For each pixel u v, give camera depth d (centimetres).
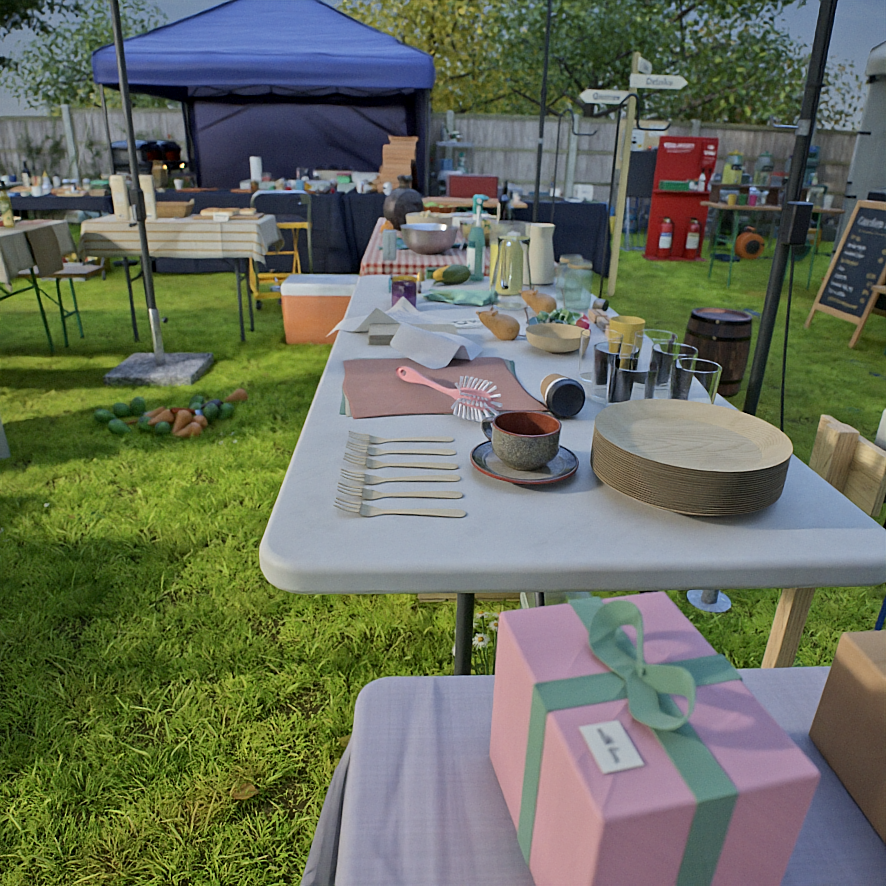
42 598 184.3
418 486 90.5
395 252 267.3
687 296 602.5
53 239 351.8
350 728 147.6
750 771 33.3
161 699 152.1
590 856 32.1
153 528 221.5
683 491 81.4
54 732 142.7
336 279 434.7
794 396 360.5
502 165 1075.7
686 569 75.5
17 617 176.7
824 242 1050.3
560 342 146.7
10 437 282.7
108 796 127.7
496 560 74.8
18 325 459.2
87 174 1046.7
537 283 224.8
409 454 99.9
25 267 326.8
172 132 1032.4
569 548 77.3
